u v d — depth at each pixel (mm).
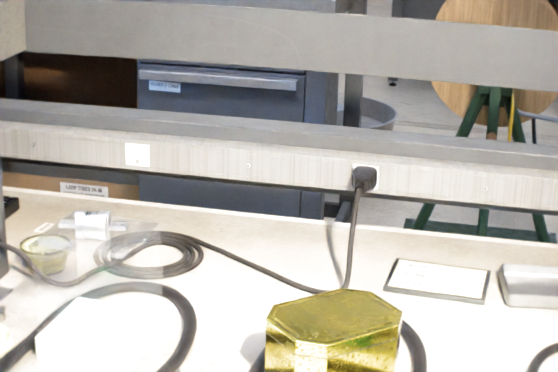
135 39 1258
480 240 1306
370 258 1241
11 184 3069
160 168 1289
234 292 1139
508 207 1240
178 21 1238
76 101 3331
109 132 1311
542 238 3014
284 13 1206
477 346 1028
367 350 889
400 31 1183
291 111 2340
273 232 1314
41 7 1271
